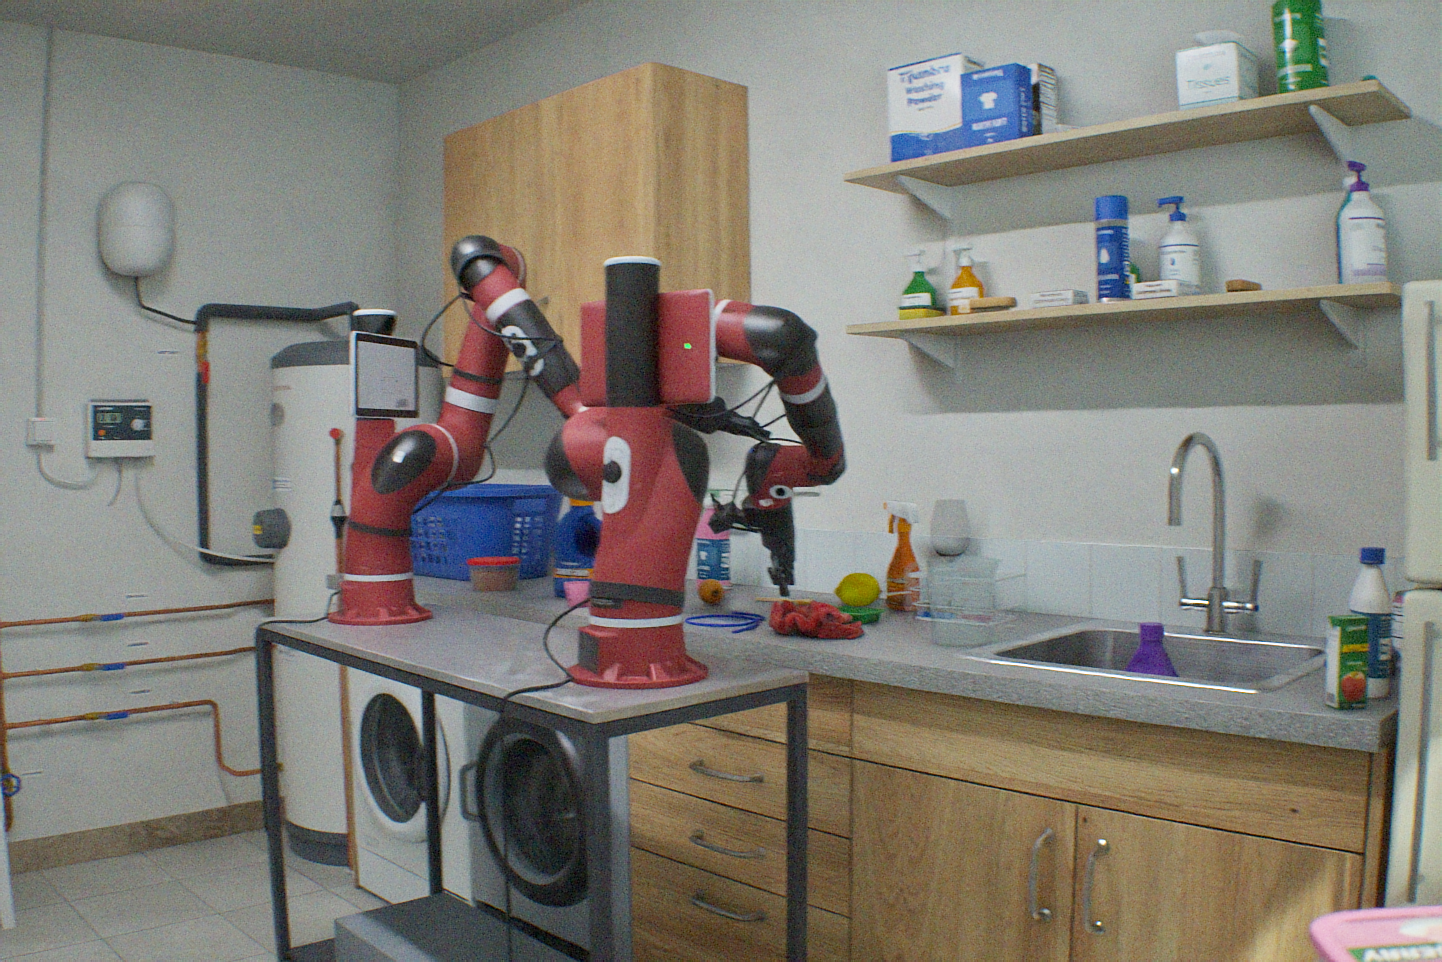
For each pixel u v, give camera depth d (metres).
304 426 3.532
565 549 2.789
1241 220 2.129
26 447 3.378
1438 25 1.845
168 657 3.638
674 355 1.764
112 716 3.475
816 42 2.854
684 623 2.389
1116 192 2.312
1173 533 2.245
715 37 3.098
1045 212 2.429
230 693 3.829
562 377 2.298
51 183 3.412
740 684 1.726
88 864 3.446
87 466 3.509
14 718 3.342
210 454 3.788
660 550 1.743
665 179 2.828
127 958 2.785
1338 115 1.895
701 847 2.325
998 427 2.524
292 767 3.602
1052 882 1.773
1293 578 2.061
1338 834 1.461
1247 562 2.124
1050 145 2.190
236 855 3.609
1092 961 1.721
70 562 3.471
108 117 3.526
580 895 2.583
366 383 2.313
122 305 3.579
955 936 1.900
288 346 3.639
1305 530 2.058
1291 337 2.069
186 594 3.730
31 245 3.376
